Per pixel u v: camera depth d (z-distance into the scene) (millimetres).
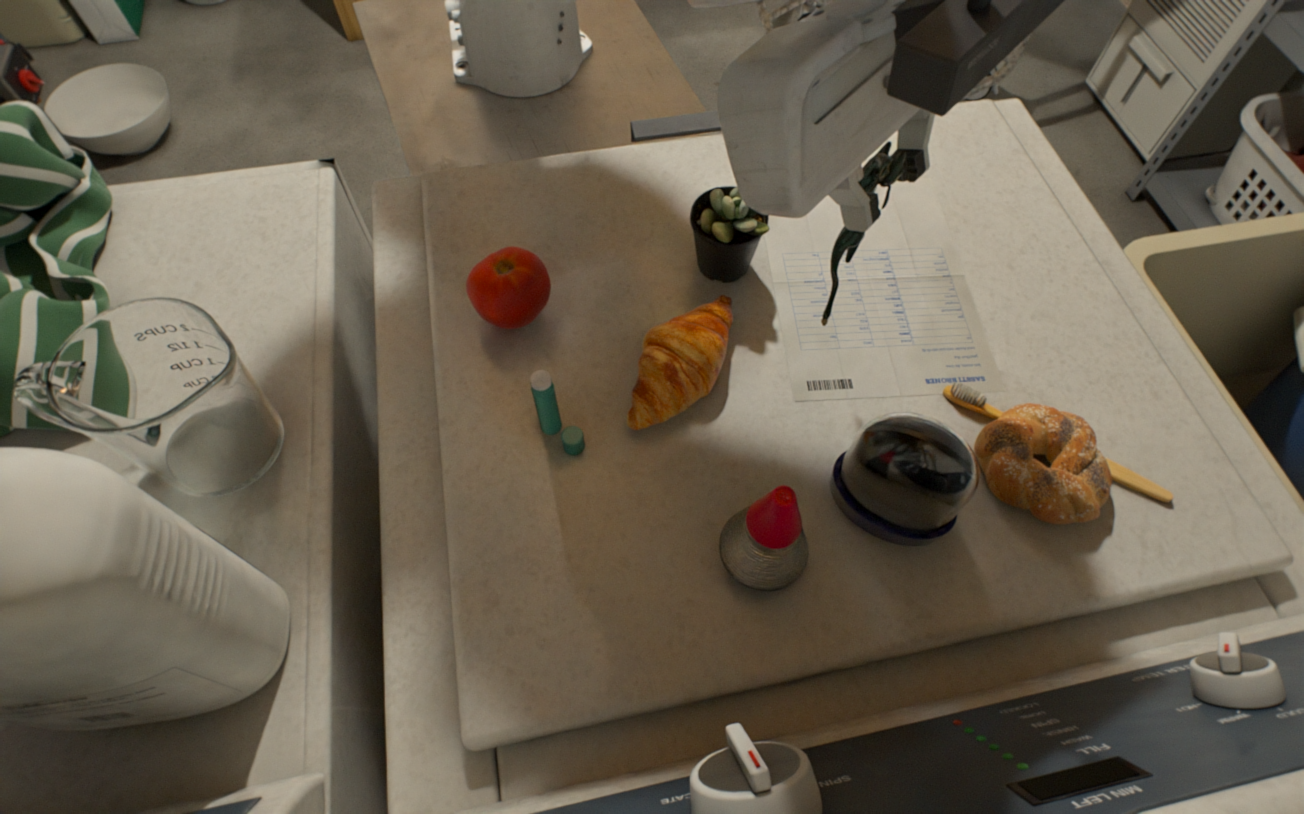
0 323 531
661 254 635
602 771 455
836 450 544
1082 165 2075
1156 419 564
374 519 643
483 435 544
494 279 546
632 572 495
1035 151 745
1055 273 634
